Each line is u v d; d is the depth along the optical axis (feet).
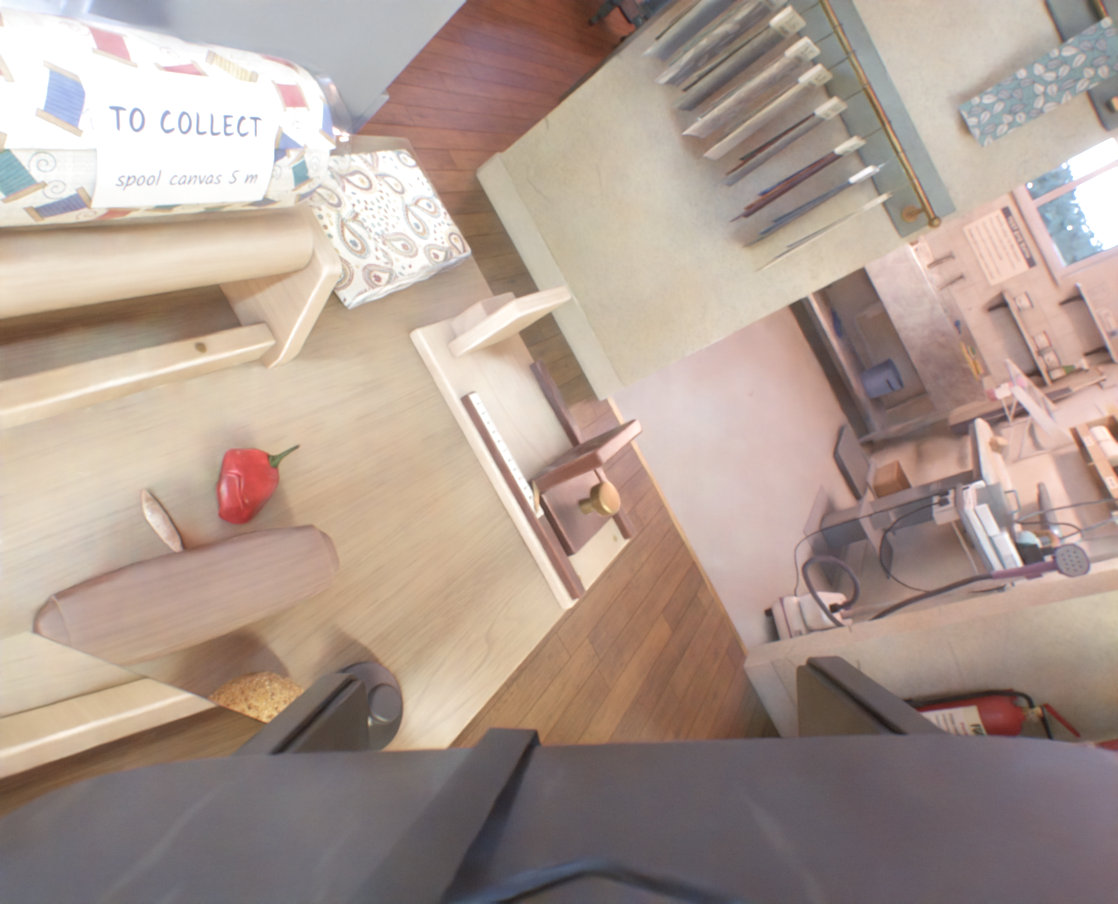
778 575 10.220
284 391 1.680
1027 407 12.641
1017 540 9.076
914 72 5.683
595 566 2.292
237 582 1.275
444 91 8.131
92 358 1.363
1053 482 11.561
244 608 1.270
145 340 1.460
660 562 7.820
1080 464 11.651
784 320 16.028
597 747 0.187
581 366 8.100
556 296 2.154
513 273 7.760
